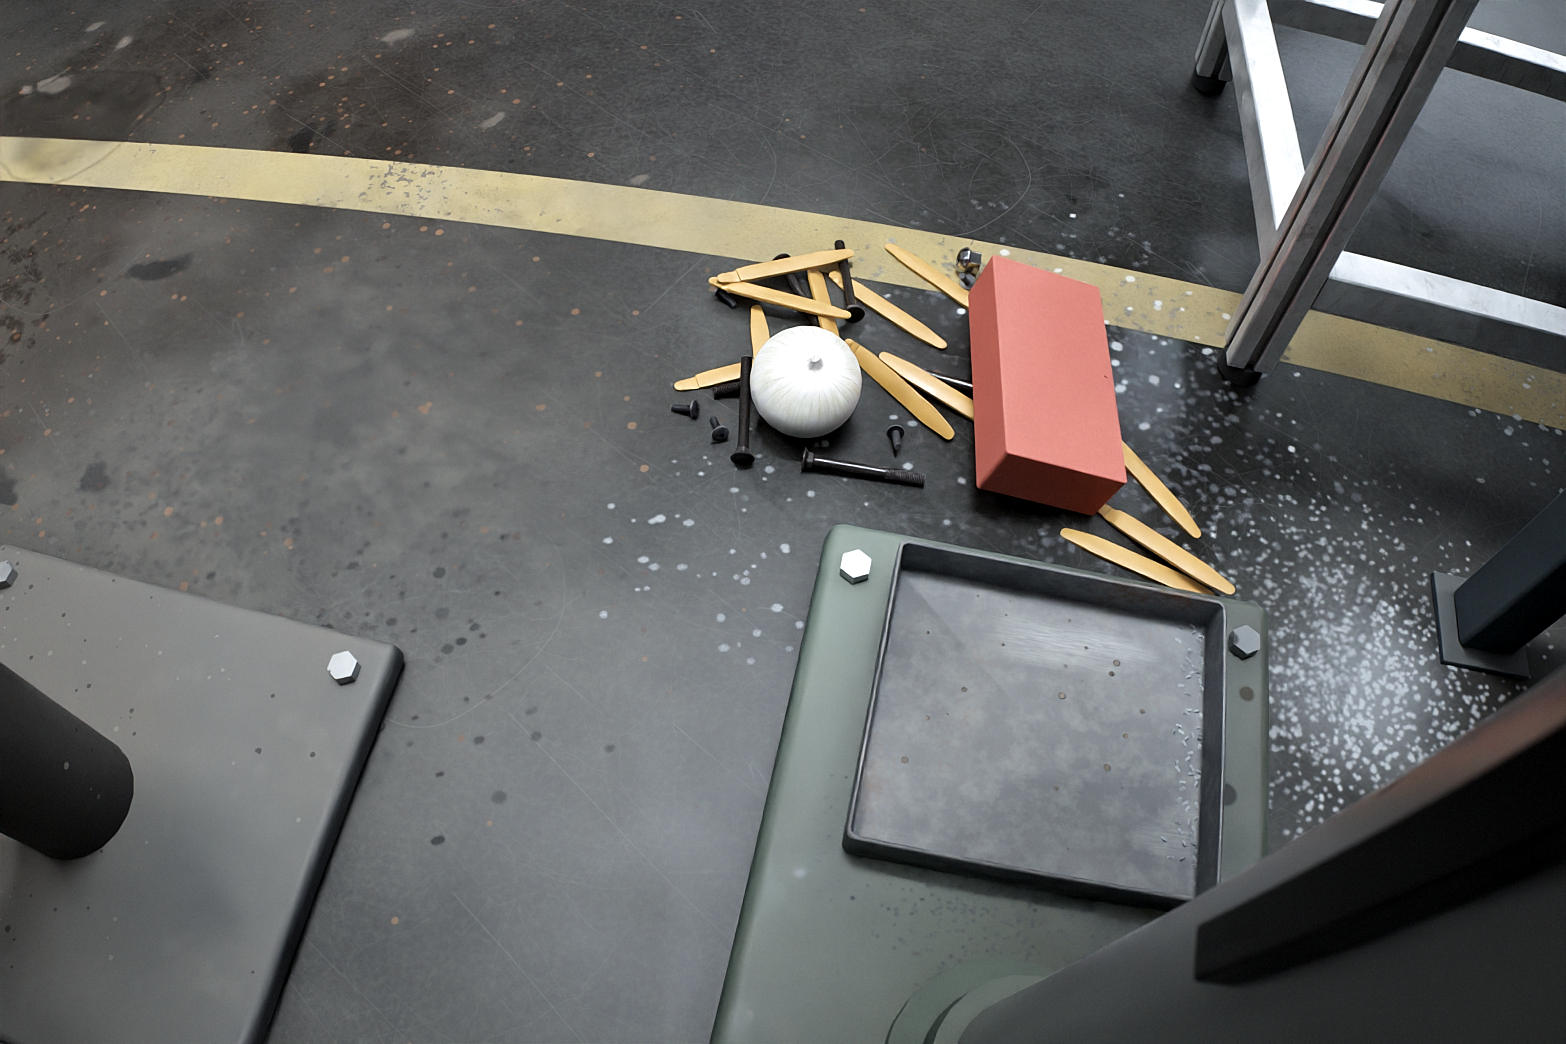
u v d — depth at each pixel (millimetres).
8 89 1119
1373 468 799
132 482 802
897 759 627
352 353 867
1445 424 823
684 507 783
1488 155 1026
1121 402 833
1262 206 786
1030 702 644
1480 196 986
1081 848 596
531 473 800
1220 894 225
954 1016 488
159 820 632
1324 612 732
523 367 855
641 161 988
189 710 673
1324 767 670
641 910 632
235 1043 562
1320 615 730
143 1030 563
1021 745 630
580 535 771
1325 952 154
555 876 643
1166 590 648
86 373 865
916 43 1095
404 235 941
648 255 920
